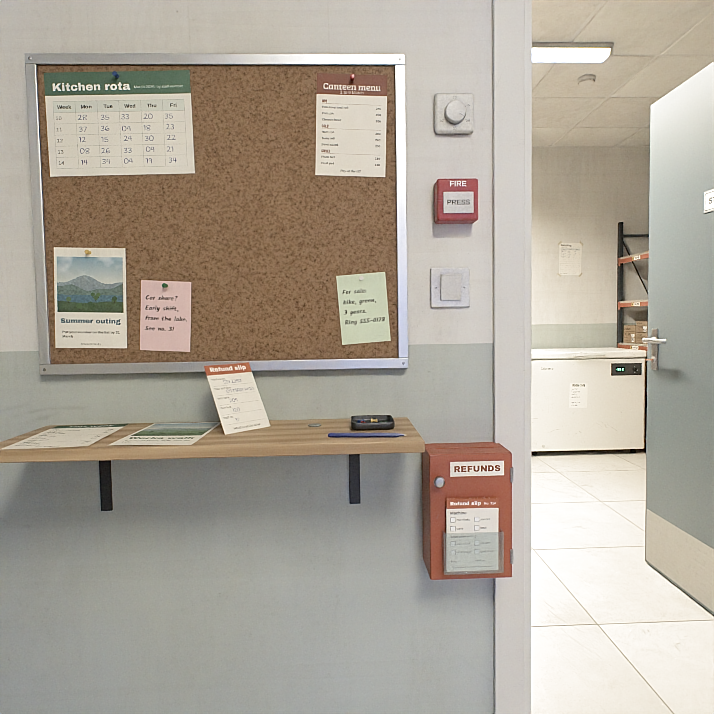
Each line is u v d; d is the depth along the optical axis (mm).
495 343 1185
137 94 1125
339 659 1223
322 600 1215
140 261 1144
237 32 1143
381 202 1157
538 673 1737
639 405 4471
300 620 1215
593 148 4980
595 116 4236
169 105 1129
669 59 3317
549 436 4456
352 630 1221
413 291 1186
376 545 1213
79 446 957
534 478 3860
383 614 1222
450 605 1226
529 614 1235
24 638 1193
